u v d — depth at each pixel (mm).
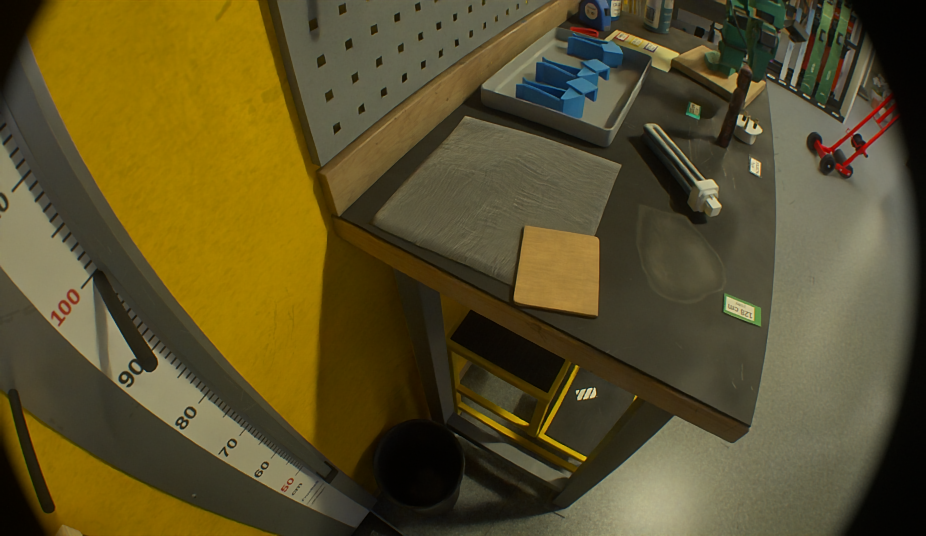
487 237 444
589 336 368
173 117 271
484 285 410
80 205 202
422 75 504
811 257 1412
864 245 1419
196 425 396
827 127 2096
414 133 538
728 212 449
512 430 1149
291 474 611
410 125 523
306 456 590
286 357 517
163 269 315
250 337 446
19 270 179
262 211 397
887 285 1250
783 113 2156
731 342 346
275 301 463
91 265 240
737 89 463
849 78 1982
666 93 623
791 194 1661
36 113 148
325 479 671
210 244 354
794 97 2329
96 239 222
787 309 1276
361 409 762
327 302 552
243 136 341
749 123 540
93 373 262
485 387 1237
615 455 595
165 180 287
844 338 1148
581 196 473
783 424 1017
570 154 518
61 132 183
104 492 294
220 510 475
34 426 210
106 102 212
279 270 451
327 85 383
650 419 470
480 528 984
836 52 1892
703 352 344
